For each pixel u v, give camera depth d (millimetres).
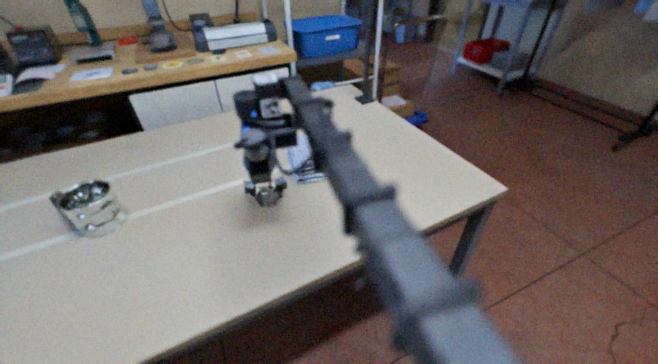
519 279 1360
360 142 989
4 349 513
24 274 627
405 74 3308
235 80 1208
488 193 786
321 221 723
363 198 273
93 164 925
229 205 773
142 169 900
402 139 997
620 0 2133
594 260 1429
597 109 2388
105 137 1344
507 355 173
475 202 762
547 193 1792
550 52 2797
